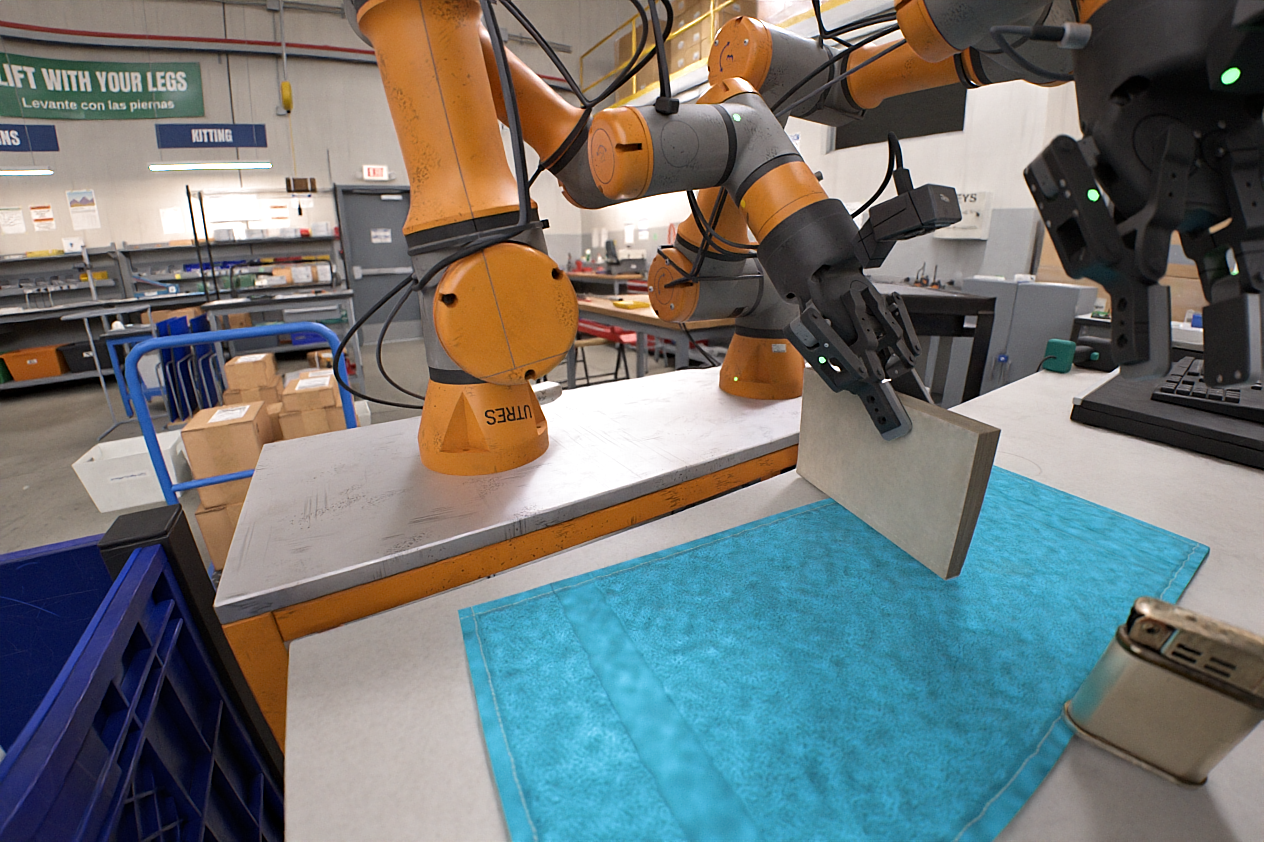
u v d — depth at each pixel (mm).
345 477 407
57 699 177
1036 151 2562
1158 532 329
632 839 157
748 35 387
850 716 205
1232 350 160
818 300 317
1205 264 174
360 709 209
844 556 324
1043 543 327
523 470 426
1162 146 161
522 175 260
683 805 169
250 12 4610
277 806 387
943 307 1209
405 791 173
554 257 7577
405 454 458
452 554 324
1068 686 208
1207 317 173
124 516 321
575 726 203
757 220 352
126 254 4547
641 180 320
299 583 269
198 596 339
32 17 3571
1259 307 156
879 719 202
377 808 165
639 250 5788
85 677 191
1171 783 157
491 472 418
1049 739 182
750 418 560
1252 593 256
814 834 156
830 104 458
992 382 2611
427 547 312
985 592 281
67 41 3680
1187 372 688
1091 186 171
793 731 199
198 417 1384
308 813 159
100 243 4404
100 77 3989
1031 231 2687
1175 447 500
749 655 242
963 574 299
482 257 266
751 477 494
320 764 180
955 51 283
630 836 158
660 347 5064
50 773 150
